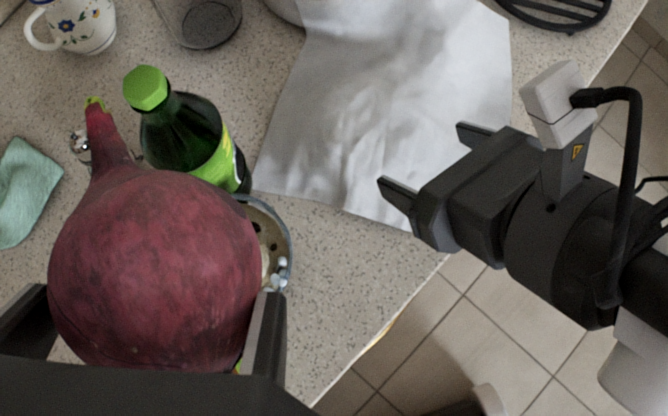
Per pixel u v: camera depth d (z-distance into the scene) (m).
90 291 0.137
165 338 0.141
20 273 0.519
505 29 0.537
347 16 0.519
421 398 1.323
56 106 0.563
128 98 0.303
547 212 0.304
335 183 0.504
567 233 0.290
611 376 0.259
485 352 1.341
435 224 0.371
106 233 0.140
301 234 0.515
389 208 0.504
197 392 0.100
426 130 0.505
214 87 0.556
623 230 0.202
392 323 0.598
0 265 0.523
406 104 0.502
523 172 0.358
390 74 0.515
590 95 0.243
